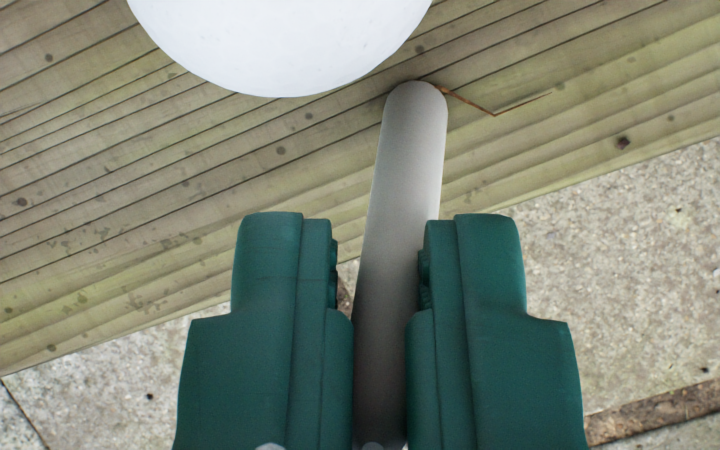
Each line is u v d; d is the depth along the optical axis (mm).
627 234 1156
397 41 191
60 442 1312
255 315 159
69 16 229
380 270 187
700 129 230
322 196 242
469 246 171
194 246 249
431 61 228
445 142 235
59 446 1314
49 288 256
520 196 239
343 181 240
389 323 178
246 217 180
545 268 1178
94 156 241
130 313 257
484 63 227
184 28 183
